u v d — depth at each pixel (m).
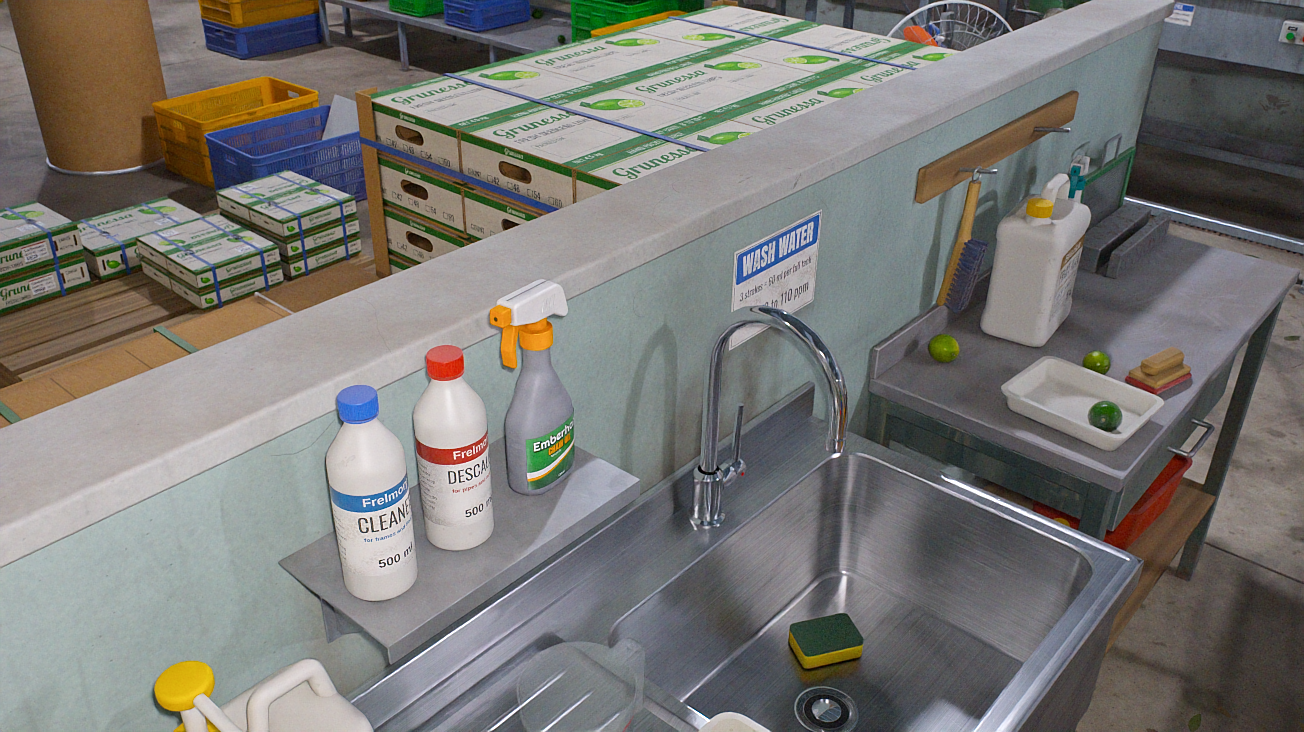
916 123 1.751
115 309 3.623
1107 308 2.201
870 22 6.719
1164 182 5.206
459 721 1.253
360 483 0.950
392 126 2.262
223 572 1.020
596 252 1.282
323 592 1.027
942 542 1.670
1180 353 1.946
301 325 1.118
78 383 1.974
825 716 1.544
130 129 5.034
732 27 2.871
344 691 1.198
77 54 4.798
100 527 0.909
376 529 0.975
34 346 3.418
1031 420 1.841
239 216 3.890
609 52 2.636
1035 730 1.354
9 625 0.877
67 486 0.880
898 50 2.699
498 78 2.431
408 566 1.019
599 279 1.277
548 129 2.135
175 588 0.986
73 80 4.845
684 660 1.541
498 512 1.135
